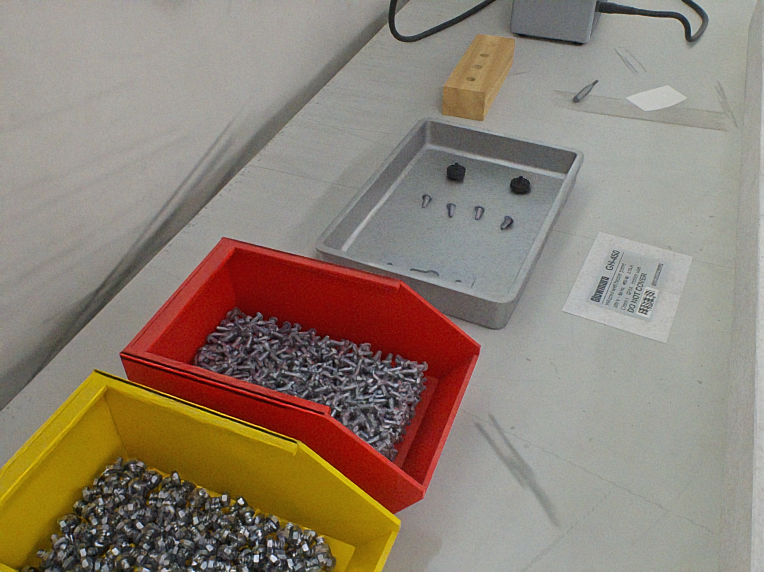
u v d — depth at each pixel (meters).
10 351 0.512
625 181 0.629
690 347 0.483
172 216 0.654
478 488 0.405
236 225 0.585
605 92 0.749
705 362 0.473
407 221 0.581
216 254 0.439
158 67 0.586
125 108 0.561
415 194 0.609
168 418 0.368
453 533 0.385
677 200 0.607
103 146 0.549
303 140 0.682
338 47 0.893
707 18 0.871
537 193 0.609
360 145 0.675
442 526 0.388
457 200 0.602
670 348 0.483
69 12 0.487
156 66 0.583
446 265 0.541
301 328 0.476
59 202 0.521
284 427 0.366
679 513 0.393
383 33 0.862
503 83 0.765
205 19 0.629
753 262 0.477
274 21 0.737
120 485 0.376
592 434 0.431
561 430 0.434
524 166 0.636
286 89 0.795
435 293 0.496
